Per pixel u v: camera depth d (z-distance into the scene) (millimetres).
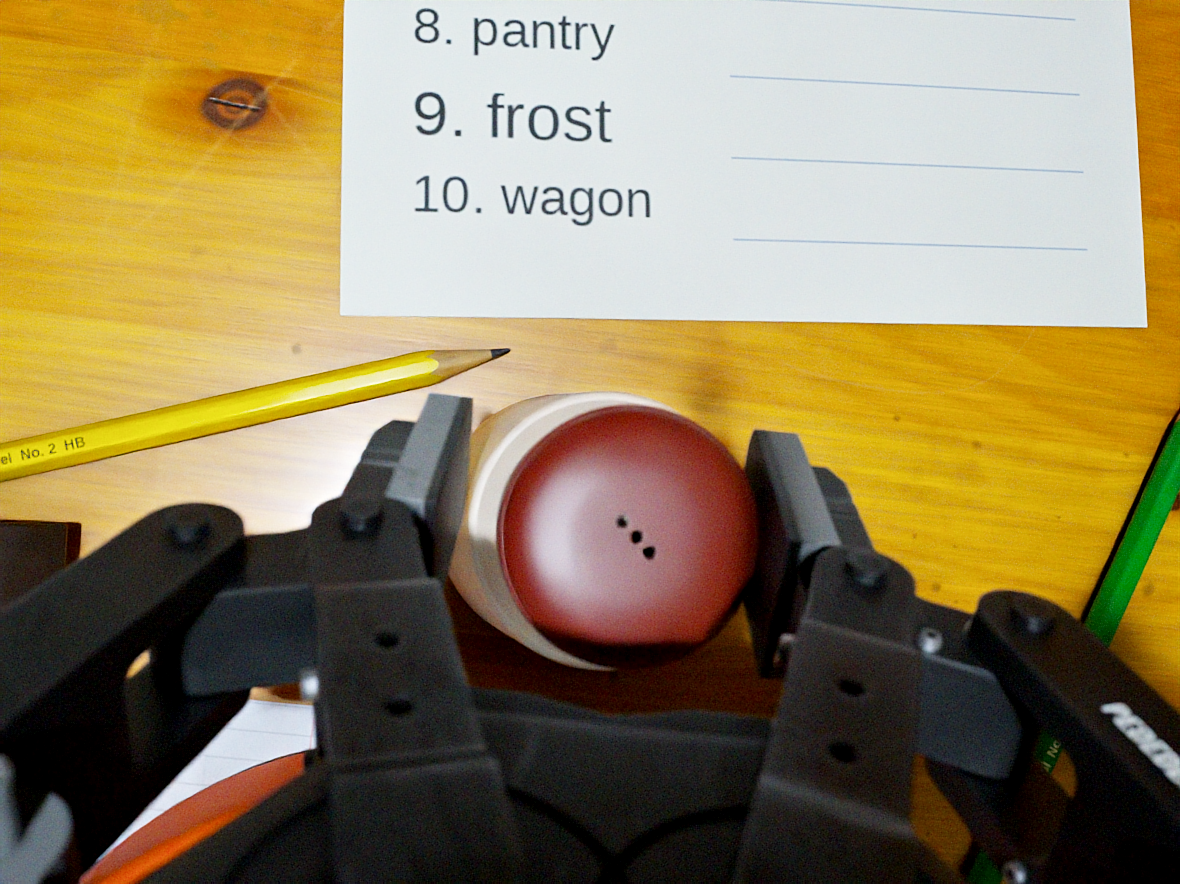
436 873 65
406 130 251
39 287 238
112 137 243
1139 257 274
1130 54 277
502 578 164
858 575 118
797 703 89
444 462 136
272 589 113
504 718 92
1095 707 101
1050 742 253
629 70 259
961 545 262
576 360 253
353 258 247
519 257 252
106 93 243
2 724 83
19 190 239
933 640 116
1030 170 271
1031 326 269
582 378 253
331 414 245
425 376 241
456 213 251
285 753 238
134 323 241
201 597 107
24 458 228
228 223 245
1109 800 96
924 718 118
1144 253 274
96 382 239
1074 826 100
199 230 244
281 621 115
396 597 97
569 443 142
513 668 246
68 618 96
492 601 166
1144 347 273
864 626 110
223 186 245
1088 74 275
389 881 64
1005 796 116
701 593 142
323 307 246
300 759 230
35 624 95
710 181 260
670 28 261
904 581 119
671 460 143
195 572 105
